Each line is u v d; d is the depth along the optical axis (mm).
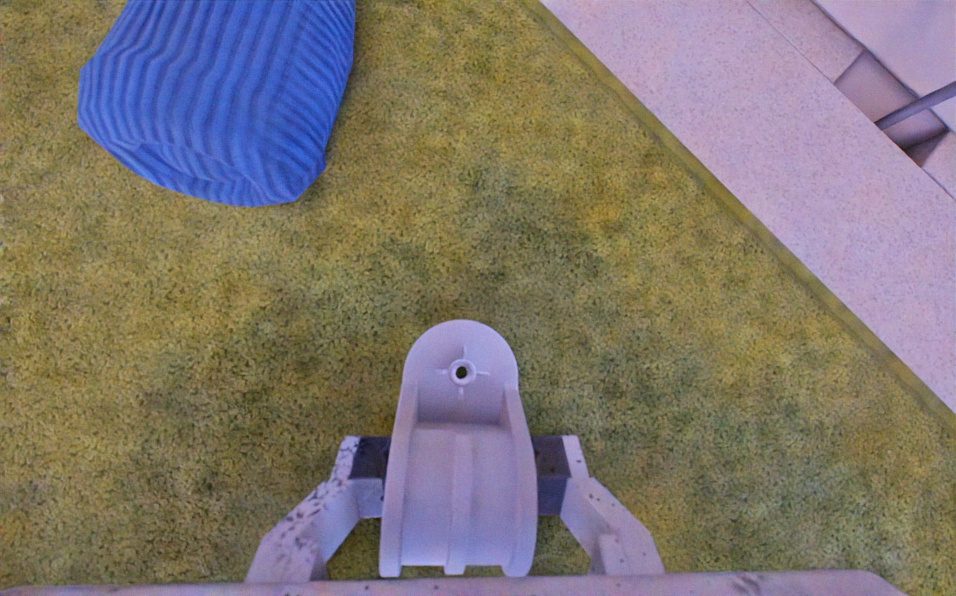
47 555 134
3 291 146
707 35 209
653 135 190
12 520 135
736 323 179
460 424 150
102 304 149
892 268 198
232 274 157
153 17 116
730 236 186
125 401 145
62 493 138
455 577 147
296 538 102
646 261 179
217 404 148
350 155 171
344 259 163
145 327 150
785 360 178
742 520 163
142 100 110
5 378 142
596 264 175
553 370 165
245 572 140
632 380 169
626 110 191
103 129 118
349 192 168
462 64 184
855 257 197
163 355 149
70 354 145
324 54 133
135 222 156
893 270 198
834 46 218
